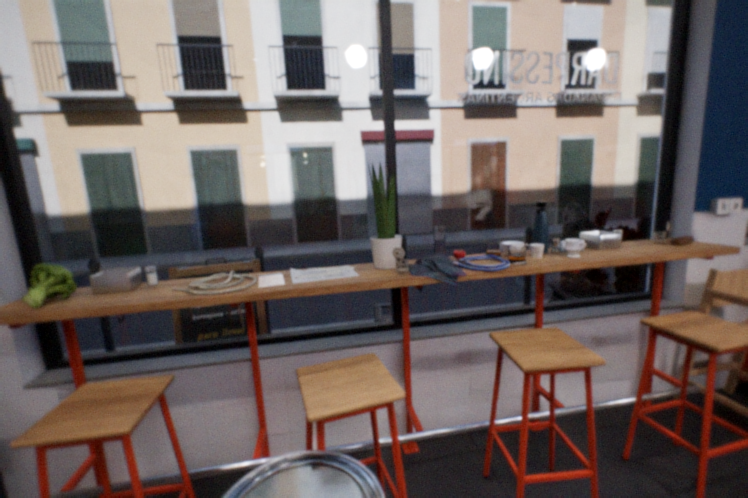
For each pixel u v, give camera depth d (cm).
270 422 182.0
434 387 195.4
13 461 163.1
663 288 227.7
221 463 181.0
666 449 183.8
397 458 120.1
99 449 132.2
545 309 214.8
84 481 170.3
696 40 197.5
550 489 163.6
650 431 197.2
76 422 107.9
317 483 93.0
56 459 166.3
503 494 162.1
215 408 175.7
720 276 194.8
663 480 165.4
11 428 160.6
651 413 211.9
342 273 157.0
